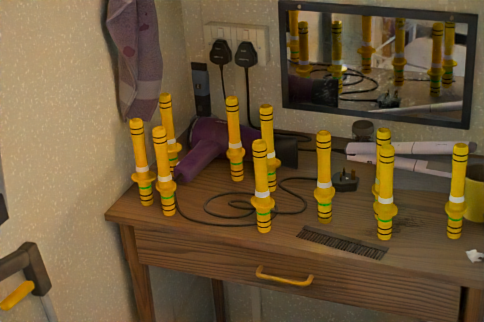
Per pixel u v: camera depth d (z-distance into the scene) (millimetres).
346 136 1801
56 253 1459
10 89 1272
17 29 1268
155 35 1513
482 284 1318
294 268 1475
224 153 1700
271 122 1536
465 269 1347
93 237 1576
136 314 1794
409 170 1643
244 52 1732
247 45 1725
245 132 1684
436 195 1559
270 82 1810
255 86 1830
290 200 1577
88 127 1507
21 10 1271
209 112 1825
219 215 1535
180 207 1579
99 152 1556
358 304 1458
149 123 1735
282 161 1665
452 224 1411
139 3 1472
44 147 1382
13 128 1293
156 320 1896
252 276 1525
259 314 2146
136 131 1508
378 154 1427
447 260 1373
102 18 1501
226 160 1736
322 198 1453
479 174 1487
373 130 1721
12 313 1353
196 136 1714
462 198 1385
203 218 1539
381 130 1421
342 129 1796
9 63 1261
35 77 1330
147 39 1506
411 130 1732
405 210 1518
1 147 1270
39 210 1392
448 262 1368
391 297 1422
